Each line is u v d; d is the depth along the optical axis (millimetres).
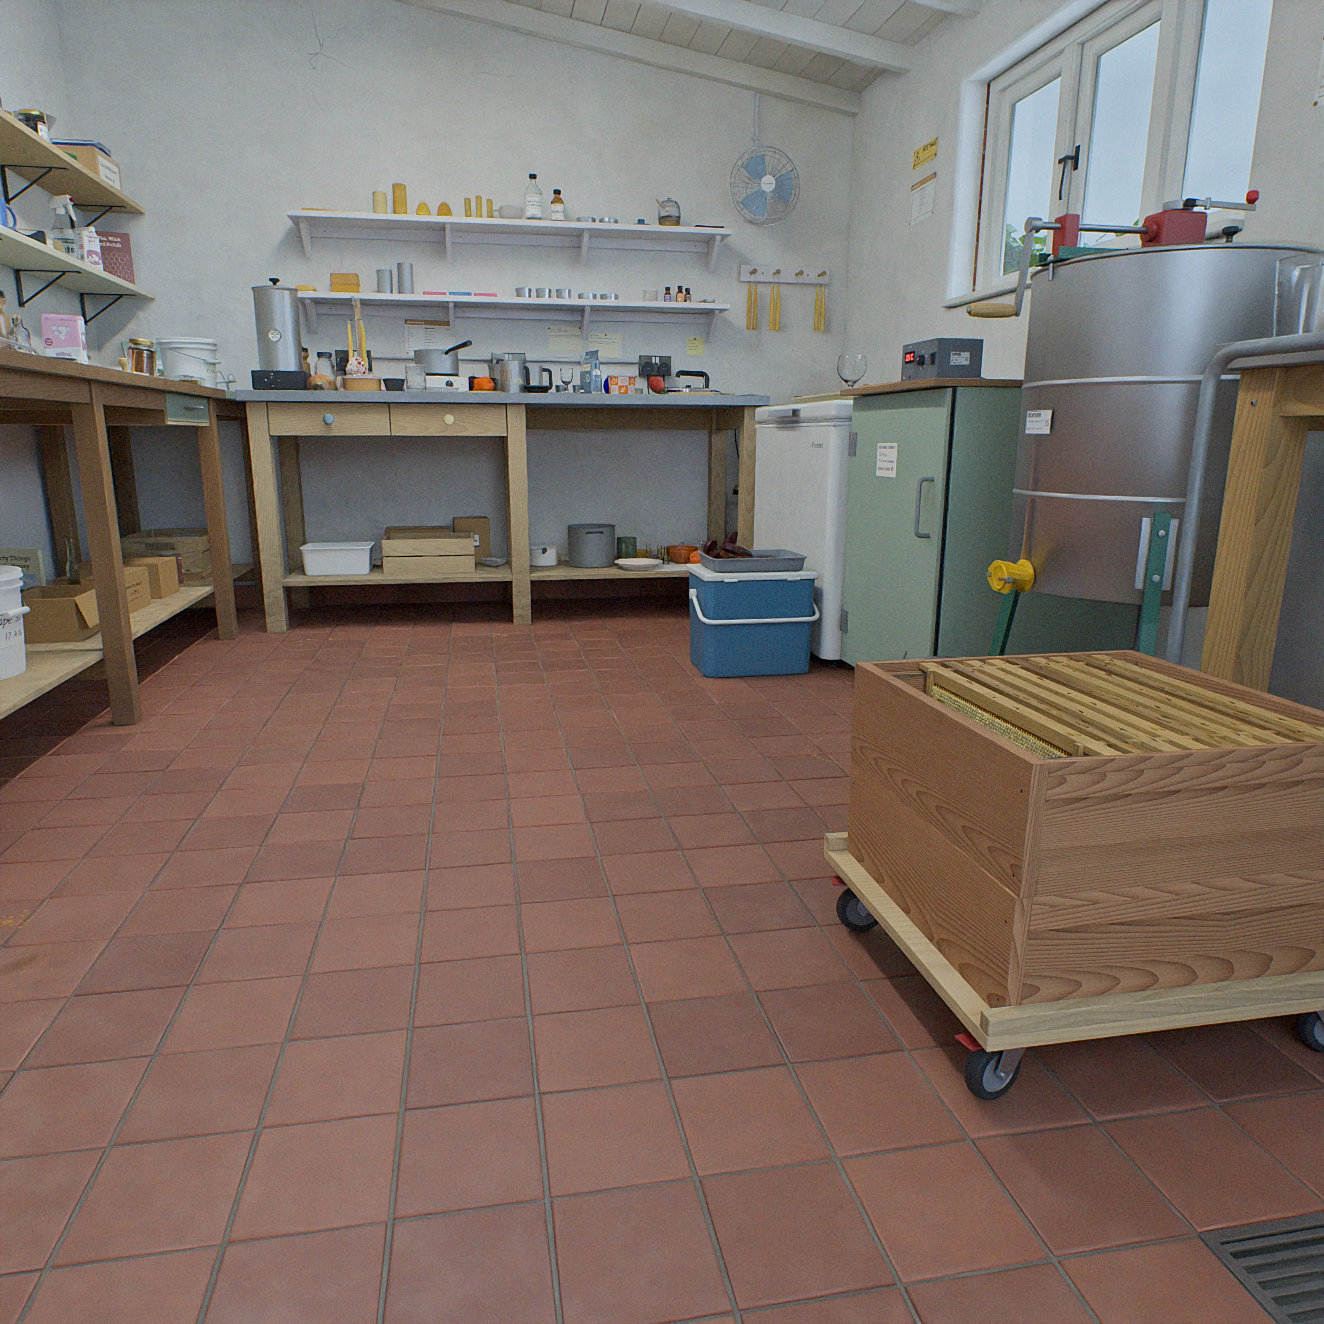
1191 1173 992
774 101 4170
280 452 4045
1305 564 2026
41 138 2899
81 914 1521
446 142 3969
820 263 4366
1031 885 1008
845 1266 880
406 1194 961
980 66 3219
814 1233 916
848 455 2902
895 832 1304
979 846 1085
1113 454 1745
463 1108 1085
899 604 2601
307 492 4181
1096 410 1753
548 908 1545
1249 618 1473
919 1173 991
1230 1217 936
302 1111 1079
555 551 4092
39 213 3412
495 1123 1061
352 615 4056
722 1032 1225
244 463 4046
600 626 3838
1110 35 2762
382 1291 856
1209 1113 1080
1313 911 1124
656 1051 1192
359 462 4191
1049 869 1009
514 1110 1082
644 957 1401
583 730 2482
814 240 4337
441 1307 837
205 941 1442
